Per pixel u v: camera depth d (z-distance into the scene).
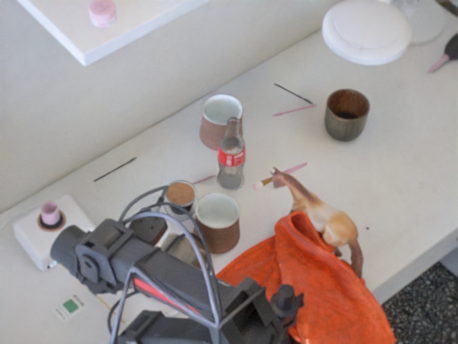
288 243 1.721
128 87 1.811
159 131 1.932
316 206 1.675
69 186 1.839
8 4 1.478
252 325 1.284
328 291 1.679
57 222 1.722
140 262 1.320
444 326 2.549
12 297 1.684
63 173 1.849
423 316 2.566
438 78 2.049
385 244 1.779
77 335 1.642
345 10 1.730
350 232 1.649
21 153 1.727
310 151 1.912
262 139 1.928
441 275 2.648
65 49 1.628
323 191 1.851
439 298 2.602
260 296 1.264
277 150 1.911
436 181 1.875
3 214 1.794
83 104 1.755
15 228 1.720
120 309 1.300
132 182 1.850
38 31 1.558
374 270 1.743
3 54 1.539
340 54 1.691
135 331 1.467
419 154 1.916
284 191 1.848
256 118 1.962
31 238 1.700
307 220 1.683
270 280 1.691
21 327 1.648
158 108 1.920
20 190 1.794
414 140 1.939
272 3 1.949
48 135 1.745
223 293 1.259
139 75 1.810
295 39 2.095
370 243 1.780
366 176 1.877
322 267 1.708
